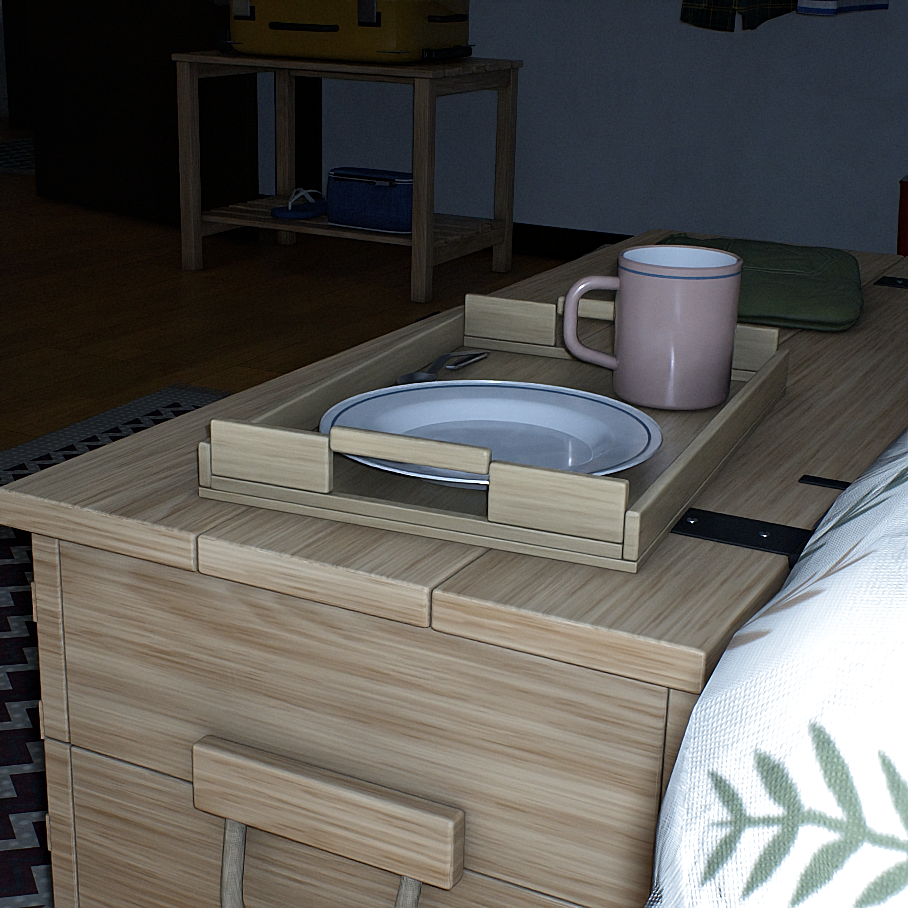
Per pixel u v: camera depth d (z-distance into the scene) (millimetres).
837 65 3537
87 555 864
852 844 321
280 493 840
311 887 851
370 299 3472
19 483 876
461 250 3574
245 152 3983
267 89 4260
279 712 829
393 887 823
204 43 4003
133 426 2518
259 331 3163
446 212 4101
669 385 1014
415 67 3374
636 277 1005
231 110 3986
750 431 994
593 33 3786
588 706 737
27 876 1309
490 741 769
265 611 815
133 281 3591
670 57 3712
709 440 885
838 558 403
